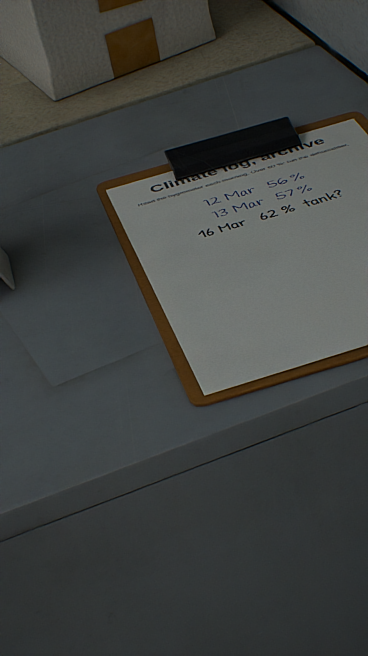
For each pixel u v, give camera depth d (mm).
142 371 962
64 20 1296
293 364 931
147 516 911
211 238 1077
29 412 947
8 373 988
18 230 1146
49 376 976
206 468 908
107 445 904
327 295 988
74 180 1198
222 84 1296
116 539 911
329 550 979
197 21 1357
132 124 1263
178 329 988
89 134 1262
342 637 1025
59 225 1141
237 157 1162
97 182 1188
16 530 880
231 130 1220
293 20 1420
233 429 900
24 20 1316
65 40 1305
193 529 929
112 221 1125
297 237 1056
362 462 951
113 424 921
